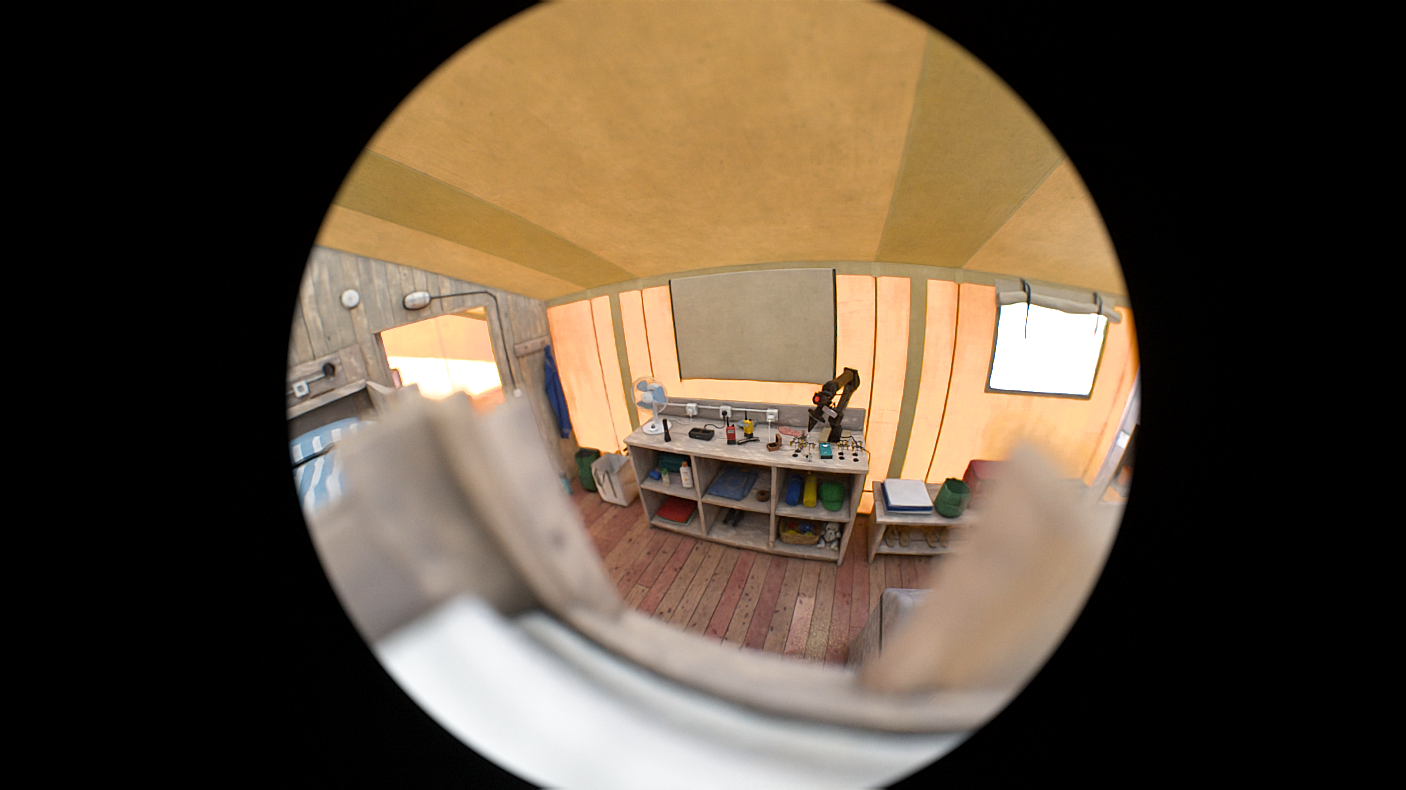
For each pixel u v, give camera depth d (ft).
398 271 3.702
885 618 2.479
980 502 0.435
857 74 1.238
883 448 5.958
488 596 0.800
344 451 0.400
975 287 3.998
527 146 2.012
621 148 2.313
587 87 1.446
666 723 0.498
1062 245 2.108
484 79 1.077
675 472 7.170
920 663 0.444
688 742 0.321
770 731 0.471
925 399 5.208
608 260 5.538
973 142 1.455
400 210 2.288
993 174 1.696
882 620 2.554
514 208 3.164
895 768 0.282
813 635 4.043
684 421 7.024
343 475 0.390
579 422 9.526
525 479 0.851
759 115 1.872
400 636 0.427
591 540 6.855
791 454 5.247
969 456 5.110
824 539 6.015
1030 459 0.295
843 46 1.027
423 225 2.850
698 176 2.878
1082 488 0.192
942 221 2.873
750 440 5.796
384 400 1.529
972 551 0.417
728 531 6.707
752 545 6.192
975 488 4.222
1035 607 0.193
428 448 0.666
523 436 0.851
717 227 4.144
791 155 2.375
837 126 1.847
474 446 0.673
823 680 0.846
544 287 6.878
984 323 4.139
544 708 0.273
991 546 0.354
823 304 5.406
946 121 1.380
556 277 6.264
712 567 5.985
